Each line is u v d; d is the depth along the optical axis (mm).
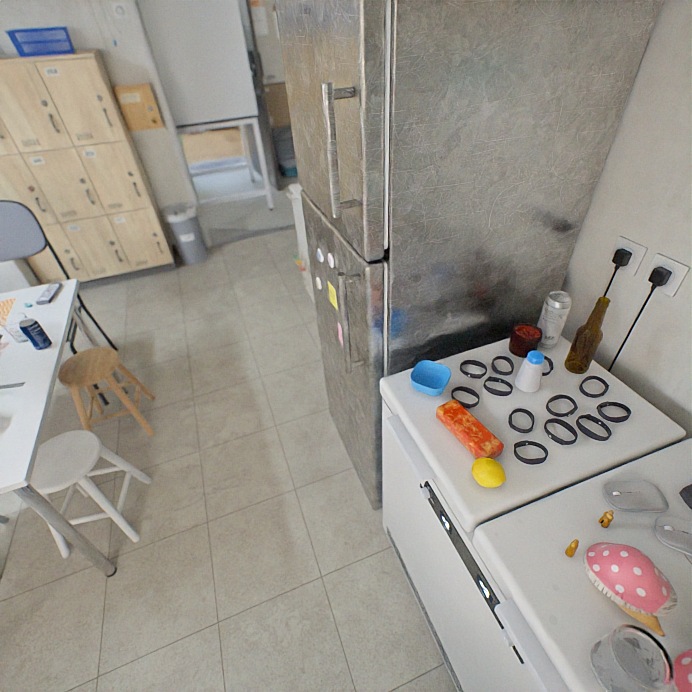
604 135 1003
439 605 1240
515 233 1089
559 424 1007
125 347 2795
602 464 924
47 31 2495
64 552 1725
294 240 3882
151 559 1712
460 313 1200
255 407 2307
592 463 924
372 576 1606
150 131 3203
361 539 1715
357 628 1481
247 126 5118
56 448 1619
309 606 1543
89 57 2835
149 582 1645
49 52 2552
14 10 2619
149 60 2950
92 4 2712
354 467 1902
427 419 1044
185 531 1791
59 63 2535
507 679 901
